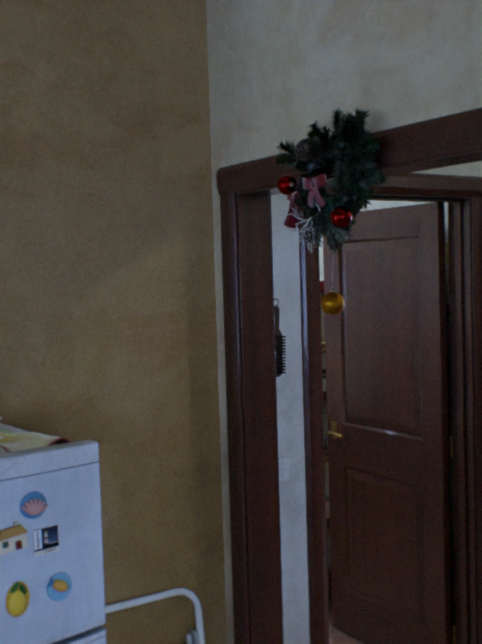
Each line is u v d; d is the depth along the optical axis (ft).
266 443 8.780
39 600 5.758
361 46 6.859
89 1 8.099
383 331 13.006
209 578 9.014
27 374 7.879
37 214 7.886
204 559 8.974
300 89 7.553
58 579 5.824
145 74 8.438
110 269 8.297
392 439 12.955
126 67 8.325
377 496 13.330
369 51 6.784
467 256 11.717
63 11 7.963
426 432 12.345
